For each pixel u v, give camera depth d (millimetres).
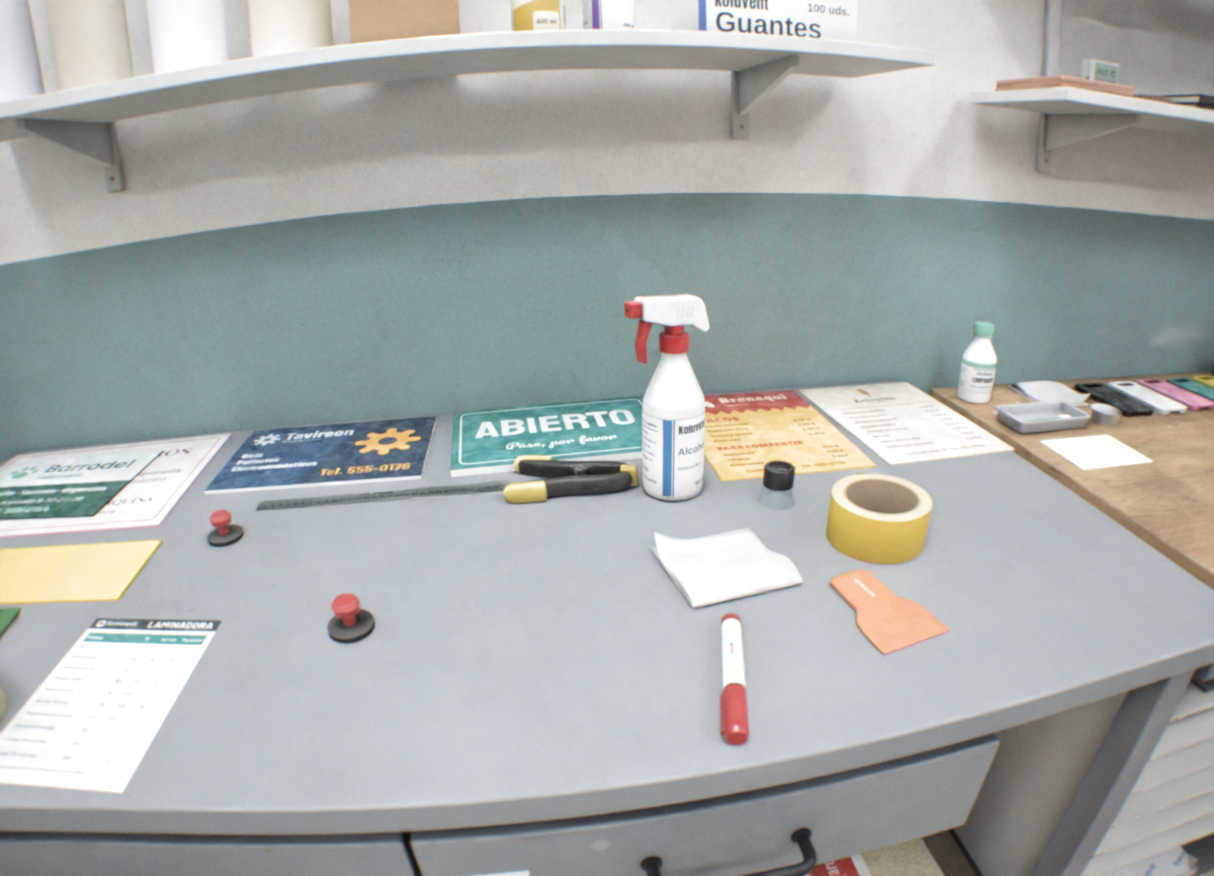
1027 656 515
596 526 749
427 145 931
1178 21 979
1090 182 1083
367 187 941
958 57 971
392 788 428
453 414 1076
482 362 1069
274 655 553
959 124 1016
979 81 990
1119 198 1103
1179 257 1171
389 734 475
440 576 667
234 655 550
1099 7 957
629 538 725
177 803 400
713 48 722
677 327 736
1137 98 852
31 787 396
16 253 879
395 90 894
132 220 897
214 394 1022
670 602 620
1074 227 1115
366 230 965
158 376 995
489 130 936
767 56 772
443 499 816
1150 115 825
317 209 942
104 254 908
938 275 1116
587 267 1034
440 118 919
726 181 1010
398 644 571
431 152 936
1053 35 954
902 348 1161
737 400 1092
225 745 454
